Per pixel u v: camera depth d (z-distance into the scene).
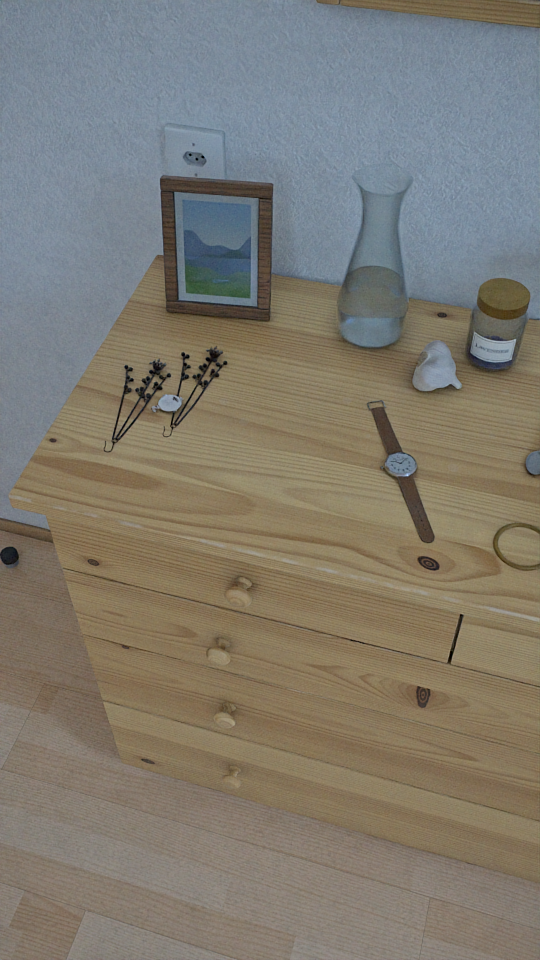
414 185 1.243
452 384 1.233
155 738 1.614
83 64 1.252
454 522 1.092
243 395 1.235
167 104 1.260
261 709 1.413
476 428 1.190
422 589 1.032
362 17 1.101
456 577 1.042
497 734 1.262
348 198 1.286
